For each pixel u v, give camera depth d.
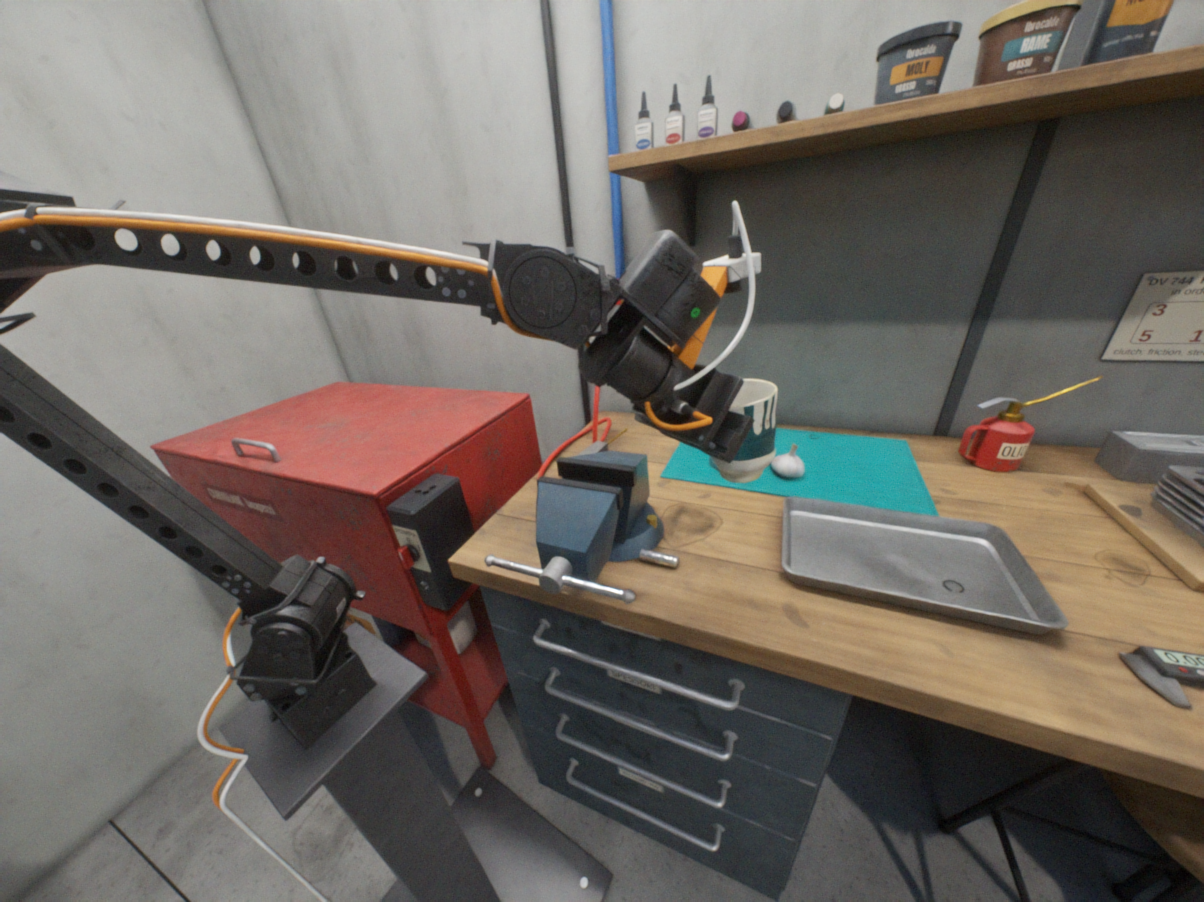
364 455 0.848
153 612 1.200
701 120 0.718
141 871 1.055
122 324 1.079
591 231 1.023
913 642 0.481
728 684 0.586
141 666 1.189
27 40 0.902
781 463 0.795
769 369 1.008
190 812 1.163
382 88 1.064
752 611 0.540
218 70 1.198
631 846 1.014
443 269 0.288
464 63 0.960
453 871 0.724
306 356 1.511
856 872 0.940
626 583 0.604
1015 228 0.730
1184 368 0.730
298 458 0.863
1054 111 0.608
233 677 0.411
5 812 0.993
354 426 1.009
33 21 0.906
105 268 1.042
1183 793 0.550
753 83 0.780
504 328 1.258
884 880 0.925
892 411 0.944
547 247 0.326
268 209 1.350
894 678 0.446
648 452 0.971
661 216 0.946
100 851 1.100
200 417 1.249
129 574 1.145
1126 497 0.652
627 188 0.947
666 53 0.809
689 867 0.972
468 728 1.100
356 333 1.527
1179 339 0.713
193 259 0.273
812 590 0.562
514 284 0.284
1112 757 0.382
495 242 0.283
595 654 0.684
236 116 1.247
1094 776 1.059
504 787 1.140
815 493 0.758
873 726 1.207
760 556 0.630
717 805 0.679
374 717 0.487
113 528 1.106
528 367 1.290
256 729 0.487
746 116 0.663
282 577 0.419
